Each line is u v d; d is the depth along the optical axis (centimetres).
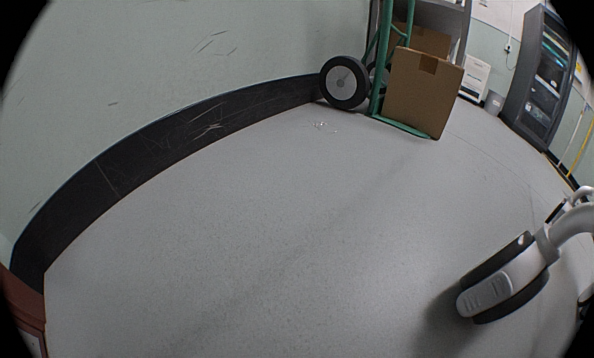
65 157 12.1
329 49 50.2
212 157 32.5
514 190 26.9
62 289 8.6
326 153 33.3
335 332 13.0
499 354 5.8
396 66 36.9
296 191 26.0
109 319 9.9
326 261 18.4
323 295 15.7
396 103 43.4
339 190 26.2
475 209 22.9
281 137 37.7
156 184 26.9
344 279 16.8
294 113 48.4
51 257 10.2
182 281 15.7
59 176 11.7
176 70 23.0
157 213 22.3
